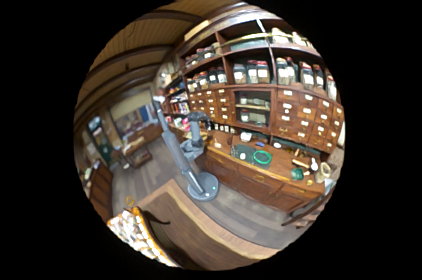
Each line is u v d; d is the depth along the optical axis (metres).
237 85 0.704
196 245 0.454
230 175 1.046
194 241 0.523
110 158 2.210
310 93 0.253
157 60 1.545
